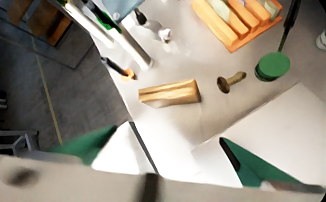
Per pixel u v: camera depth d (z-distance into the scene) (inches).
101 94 59.74
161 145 12.49
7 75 90.29
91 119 59.22
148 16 15.59
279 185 2.36
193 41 13.19
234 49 11.56
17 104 80.34
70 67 65.79
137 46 11.50
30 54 84.97
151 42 14.82
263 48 11.03
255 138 6.98
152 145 12.77
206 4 12.12
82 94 63.66
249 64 11.18
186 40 13.46
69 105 65.33
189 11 13.91
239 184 6.87
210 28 12.67
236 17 11.04
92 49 66.67
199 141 11.45
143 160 17.74
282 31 10.78
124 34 9.80
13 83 85.91
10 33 99.78
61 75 71.22
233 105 11.06
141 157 17.91
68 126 63.17
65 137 62.61
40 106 72.68
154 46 14.60
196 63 12.71
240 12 10.99
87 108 61.10
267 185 2.39
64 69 71.24
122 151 19.00
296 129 6.49
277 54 9.49
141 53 12.23
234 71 11.48
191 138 11.71
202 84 12.19
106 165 19.47
